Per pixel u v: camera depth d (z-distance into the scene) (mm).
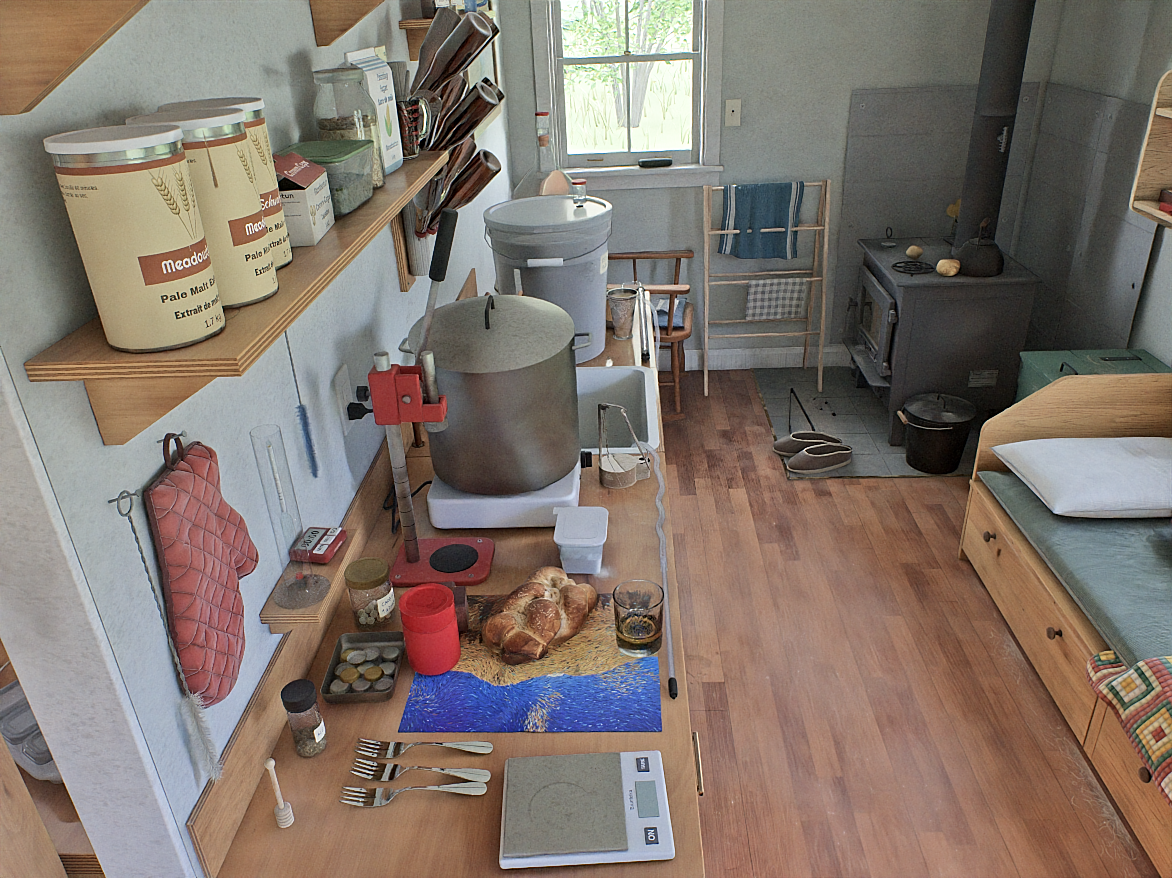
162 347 769
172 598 977
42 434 786
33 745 1123
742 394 4279
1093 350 3200
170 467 972
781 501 3396
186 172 752
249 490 1211
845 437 3828
